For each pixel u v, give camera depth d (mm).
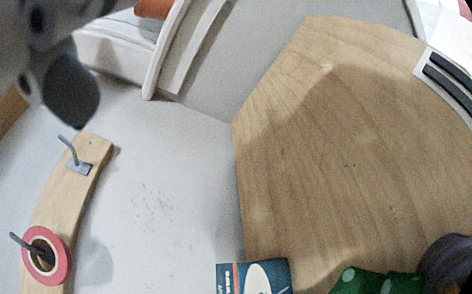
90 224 127
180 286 137
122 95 306
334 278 80
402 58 72
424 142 52
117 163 207
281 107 246
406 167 65
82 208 123
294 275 116
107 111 254
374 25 100
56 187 109
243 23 276
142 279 121
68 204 111
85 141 175
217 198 270
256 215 212
